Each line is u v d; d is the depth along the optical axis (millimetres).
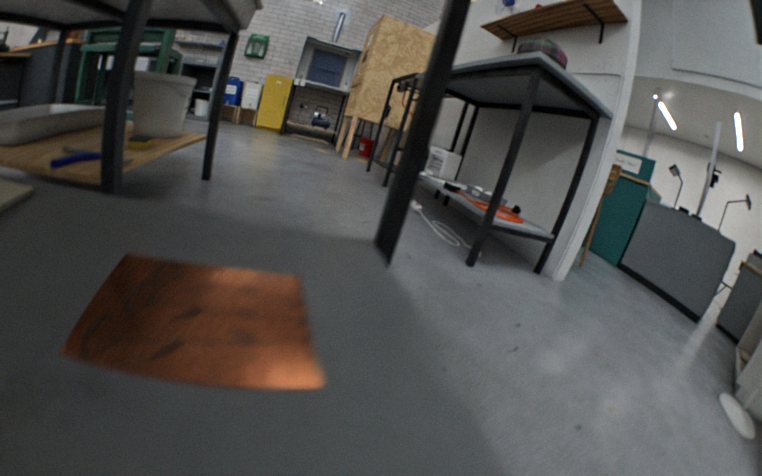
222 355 174
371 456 137
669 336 957
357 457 135
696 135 3217
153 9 700
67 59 1394
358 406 172
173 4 674
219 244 313
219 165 1542
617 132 1042
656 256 1796
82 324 131
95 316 145
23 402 53
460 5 323
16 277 115
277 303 250
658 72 2629
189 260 263
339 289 306
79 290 156
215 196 1078
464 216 2091
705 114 2405
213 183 1218
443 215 1909
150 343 153
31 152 376
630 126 5294
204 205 964
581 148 1209
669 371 644
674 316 1305
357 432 152
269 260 317
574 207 1231
